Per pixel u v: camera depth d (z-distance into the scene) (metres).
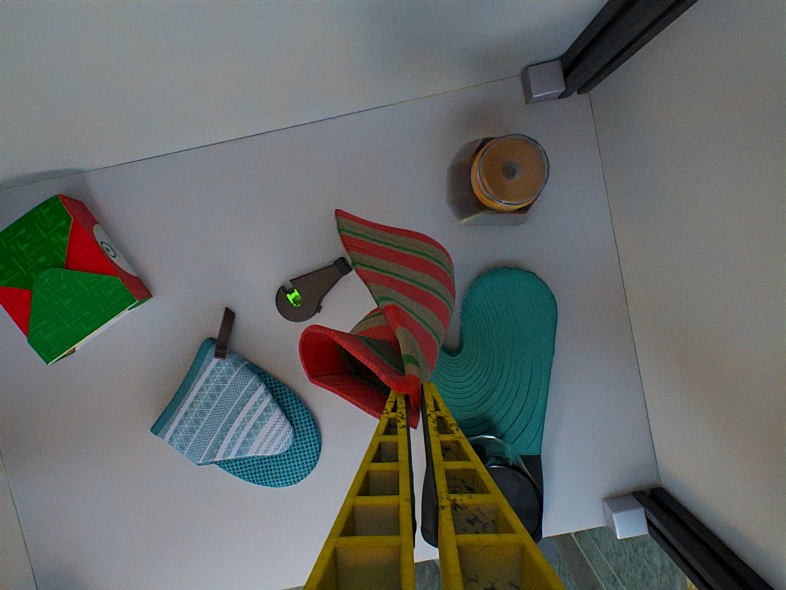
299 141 0.651
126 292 0.618
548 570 0.107
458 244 0.659
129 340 0.675
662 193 0.521
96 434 0.685
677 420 0.595
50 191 0.660
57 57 0.362
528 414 0.640
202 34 0.371
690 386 0.548
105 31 0.341
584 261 0.659
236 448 0.641
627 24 0.444
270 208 0.659
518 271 0.629
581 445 0.678
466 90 0.644
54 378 0.680
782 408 0.413
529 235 0.657
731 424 0.488
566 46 0.572
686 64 0.441
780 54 0.342
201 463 0.644
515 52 0.554
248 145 0.653
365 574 0.117
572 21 0.502
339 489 0.687
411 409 0.179
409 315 0.247
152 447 0.686
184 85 0.454
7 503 0.684
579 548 0.790
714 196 0.440
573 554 0.786
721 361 0.482
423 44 0.477
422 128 0.648
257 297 0.668
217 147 0.653
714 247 0.455
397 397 0.178
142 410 0.682
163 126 0.548
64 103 0.440
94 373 0.679
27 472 0.690
